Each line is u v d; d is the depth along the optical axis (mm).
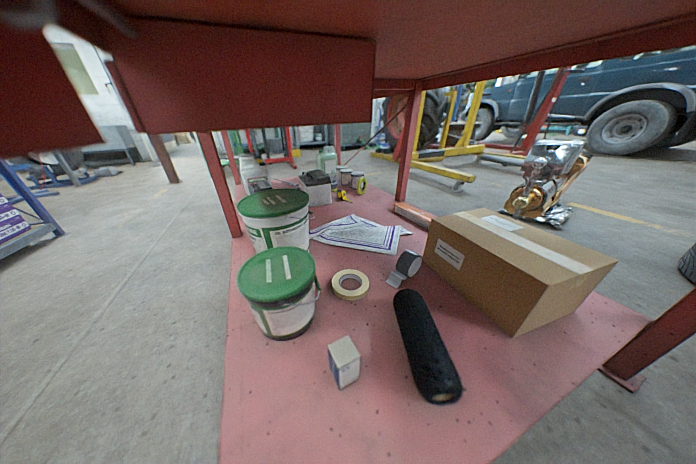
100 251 1328
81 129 232
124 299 949
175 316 853
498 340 512
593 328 529
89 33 277
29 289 1036
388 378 448
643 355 542
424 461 339
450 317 575
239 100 402
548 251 519
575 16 387
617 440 486
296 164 3611
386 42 479
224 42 357
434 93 2809
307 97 446
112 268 1162
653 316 764
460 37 469
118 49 316
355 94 481
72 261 1240
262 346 523
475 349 495
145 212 1896
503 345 500
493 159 2714
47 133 191
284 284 459
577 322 546
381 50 537
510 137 5627
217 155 832
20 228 1334
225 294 951
